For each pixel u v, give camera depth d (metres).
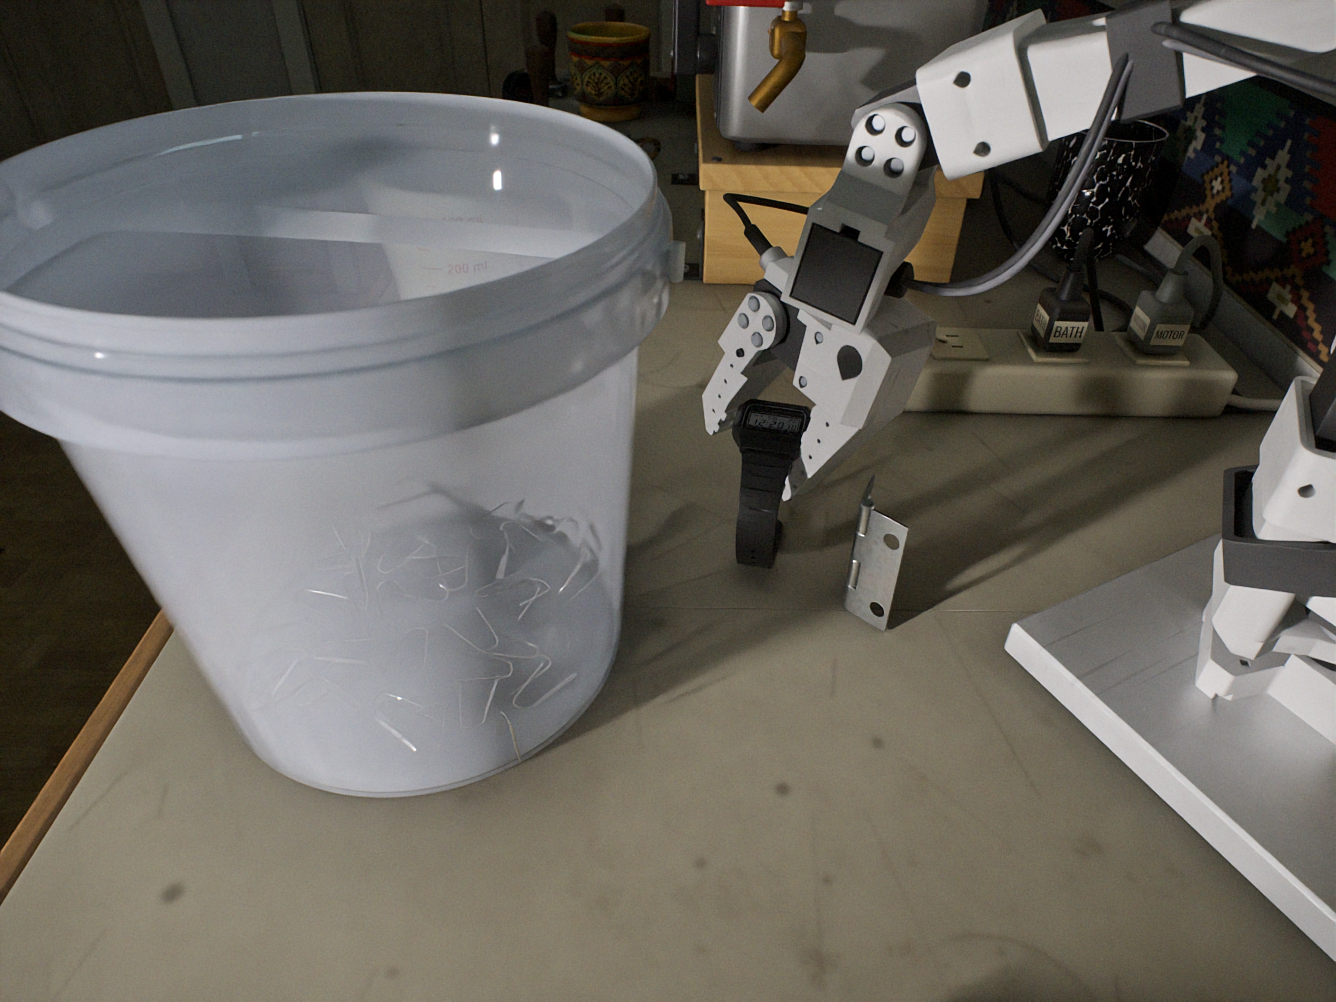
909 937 0.272
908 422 0.506
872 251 0.284
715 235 0.622
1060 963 0.267
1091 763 0.324
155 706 0.332
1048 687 0.348
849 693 0.348
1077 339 0.497
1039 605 0.390
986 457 0.480
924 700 0.346
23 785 1.284
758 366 0.365
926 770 0.320
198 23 2.158
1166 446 0.494
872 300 0.293
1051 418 0.514
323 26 2.166
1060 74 0.243
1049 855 0.295
